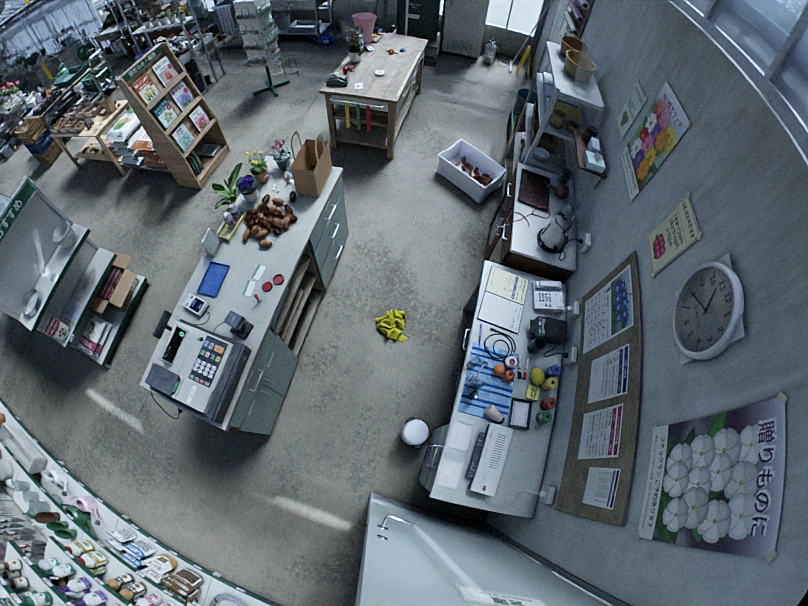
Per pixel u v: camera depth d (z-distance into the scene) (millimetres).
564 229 1719
